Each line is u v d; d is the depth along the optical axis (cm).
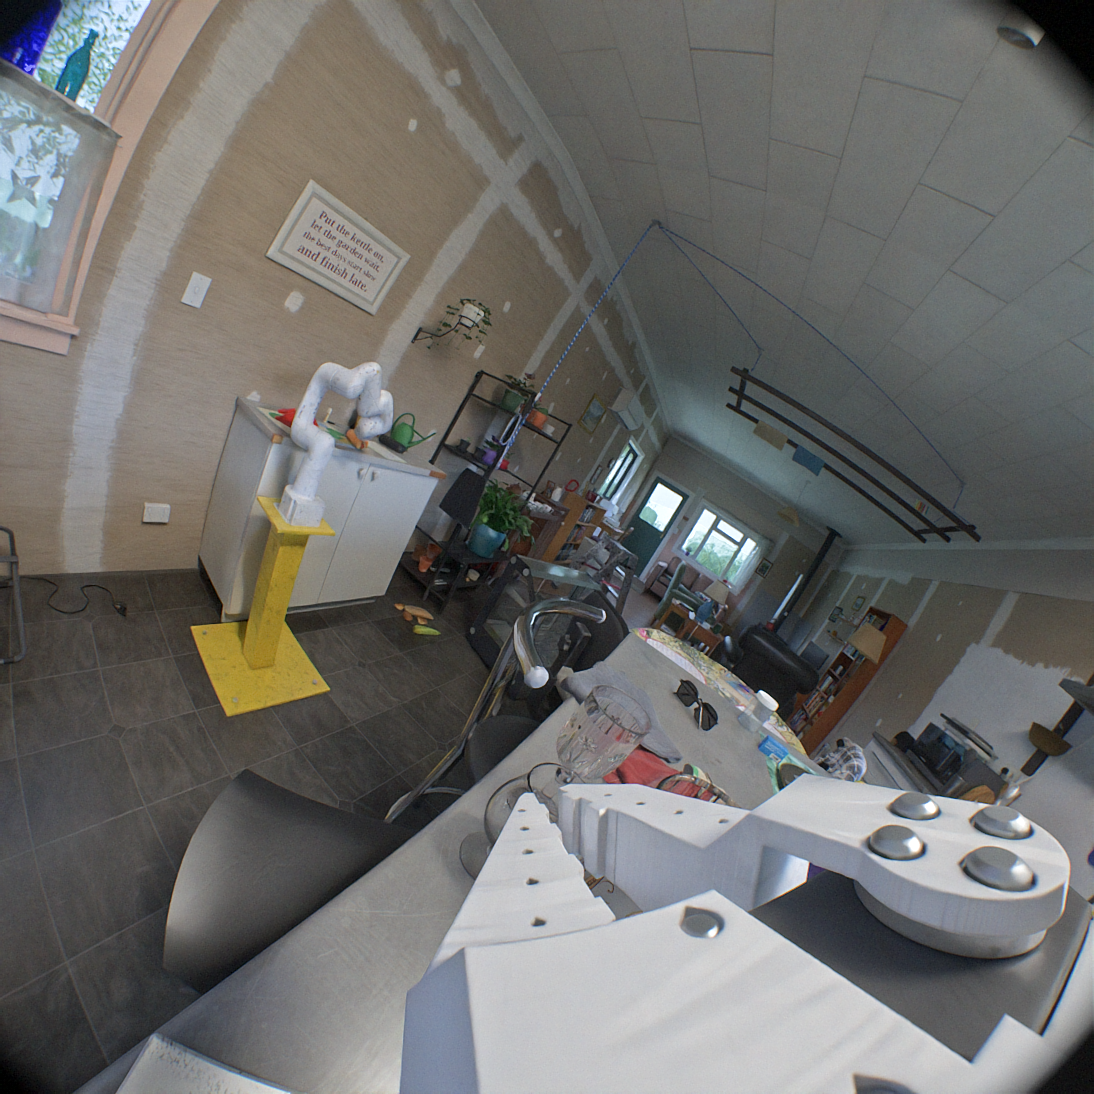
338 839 44.1
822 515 543.4
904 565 352.3
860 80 46.8
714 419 499.3
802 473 446.9
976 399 123.3
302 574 152.3
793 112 68.6
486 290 191.8
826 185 89.7
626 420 447.1
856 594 454.9
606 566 381.9
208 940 21.7
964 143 43.3
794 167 90.9
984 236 61.3
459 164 122.8
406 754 133.4
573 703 53.2
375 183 105.7
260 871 32.0
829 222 106.4
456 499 229.9
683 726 63.1
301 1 43.8
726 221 146.9
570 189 176.9
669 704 69.0
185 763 75.9
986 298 79.4
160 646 100.0
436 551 283.0
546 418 251.0
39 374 57.6
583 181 171.0
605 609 126.3
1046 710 105.0
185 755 77.8
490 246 171.1
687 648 174.1
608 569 384.4
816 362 215.8
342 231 110.9
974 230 62.4
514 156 136.7
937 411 156.3
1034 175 36.4
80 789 49.9
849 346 174.0
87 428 77.5
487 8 67.9
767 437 286.3
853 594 465.3
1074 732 84.7
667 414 623.8
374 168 100.6
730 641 354.8
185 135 52.0
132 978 30.5
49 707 56.7
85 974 26.1
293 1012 9.5
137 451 97.1
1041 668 119.1
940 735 146.7
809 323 183.2
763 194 115.2
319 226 102.8
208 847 28.9
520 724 86.3
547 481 411.5
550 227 189.9
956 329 102.6
